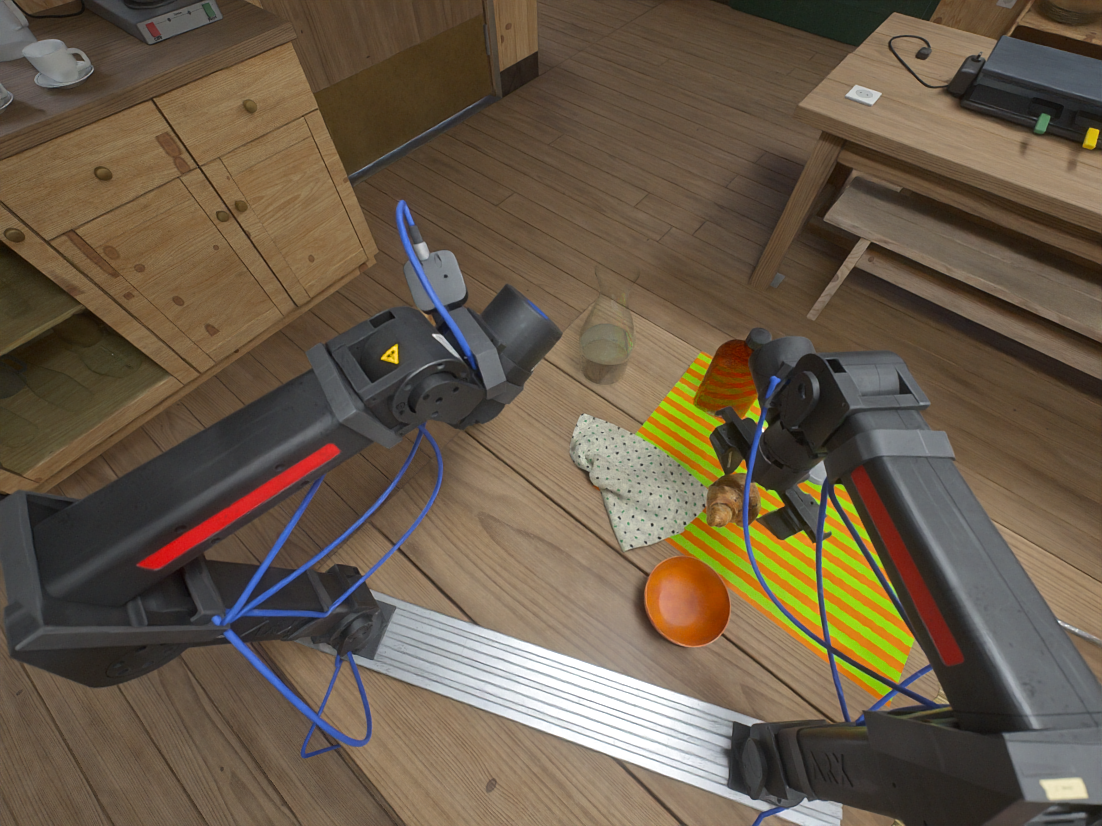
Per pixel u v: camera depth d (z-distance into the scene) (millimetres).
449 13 2352
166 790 1158
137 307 1402
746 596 694
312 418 288
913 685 637
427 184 2411
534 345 365
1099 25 2356
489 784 581
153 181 1268
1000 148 1294
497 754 597
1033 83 1264
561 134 2651
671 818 566
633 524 741
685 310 1976
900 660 652
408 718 616
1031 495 1560
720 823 563
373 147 2425
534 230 2232
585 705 600
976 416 1716
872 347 1877
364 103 2263
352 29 2044
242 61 1277
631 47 3199
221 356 1699
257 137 1407
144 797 1151
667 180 2436
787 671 645
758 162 2521
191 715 1238
